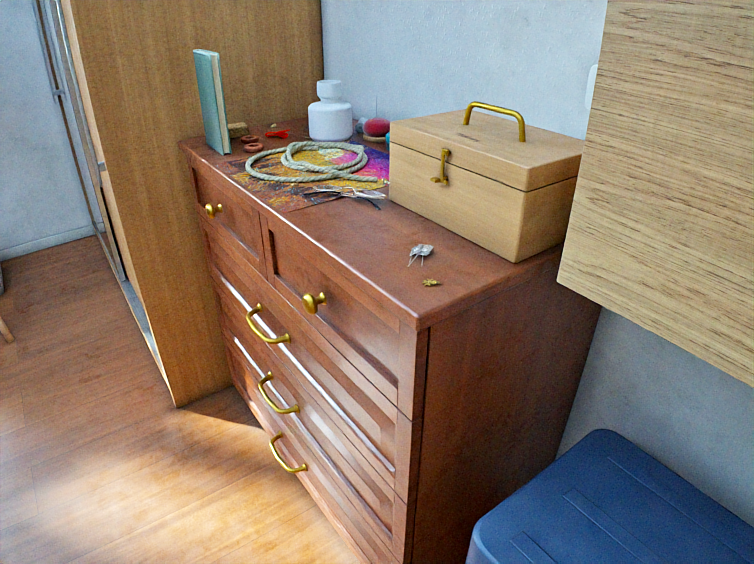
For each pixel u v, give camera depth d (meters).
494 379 0.729
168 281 1.360
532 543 0.602
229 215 1.054
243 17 1.169
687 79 0.407
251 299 1.087
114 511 1.233
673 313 0.490
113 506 1.246
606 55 0.462
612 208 0.514
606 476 0.687
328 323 0.782
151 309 1.365
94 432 1.466
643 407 0.846
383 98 1.185
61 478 1.313
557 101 0.803
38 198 2.429
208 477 1.338
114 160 1.140
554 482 0.683
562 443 1.046
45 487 1.283
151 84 1.115
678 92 0.417
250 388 1.379
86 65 1.014
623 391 0.873
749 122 0.376
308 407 1.009
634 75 0.446
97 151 1.632
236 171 0.949
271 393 1.199
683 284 0.472
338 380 0.819
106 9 0.987
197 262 1.389
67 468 1.344
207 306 1.470
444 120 0.758
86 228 2.638
